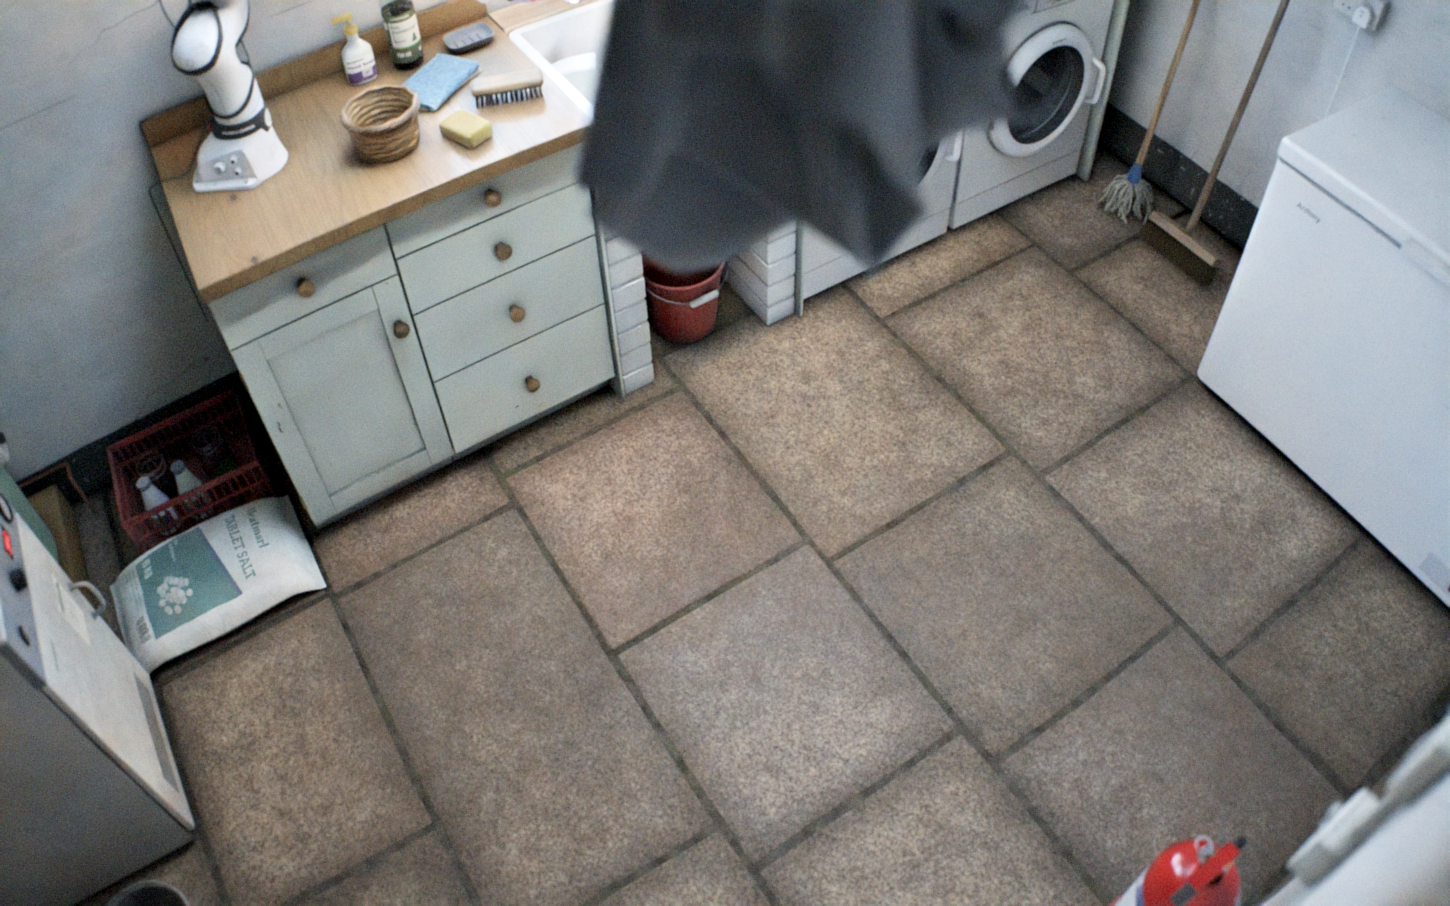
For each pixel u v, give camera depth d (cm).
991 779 230.9
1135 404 300.2
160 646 243.5
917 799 228.5
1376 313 236.9
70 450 268.7
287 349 226.1
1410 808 82.5
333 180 219.3
